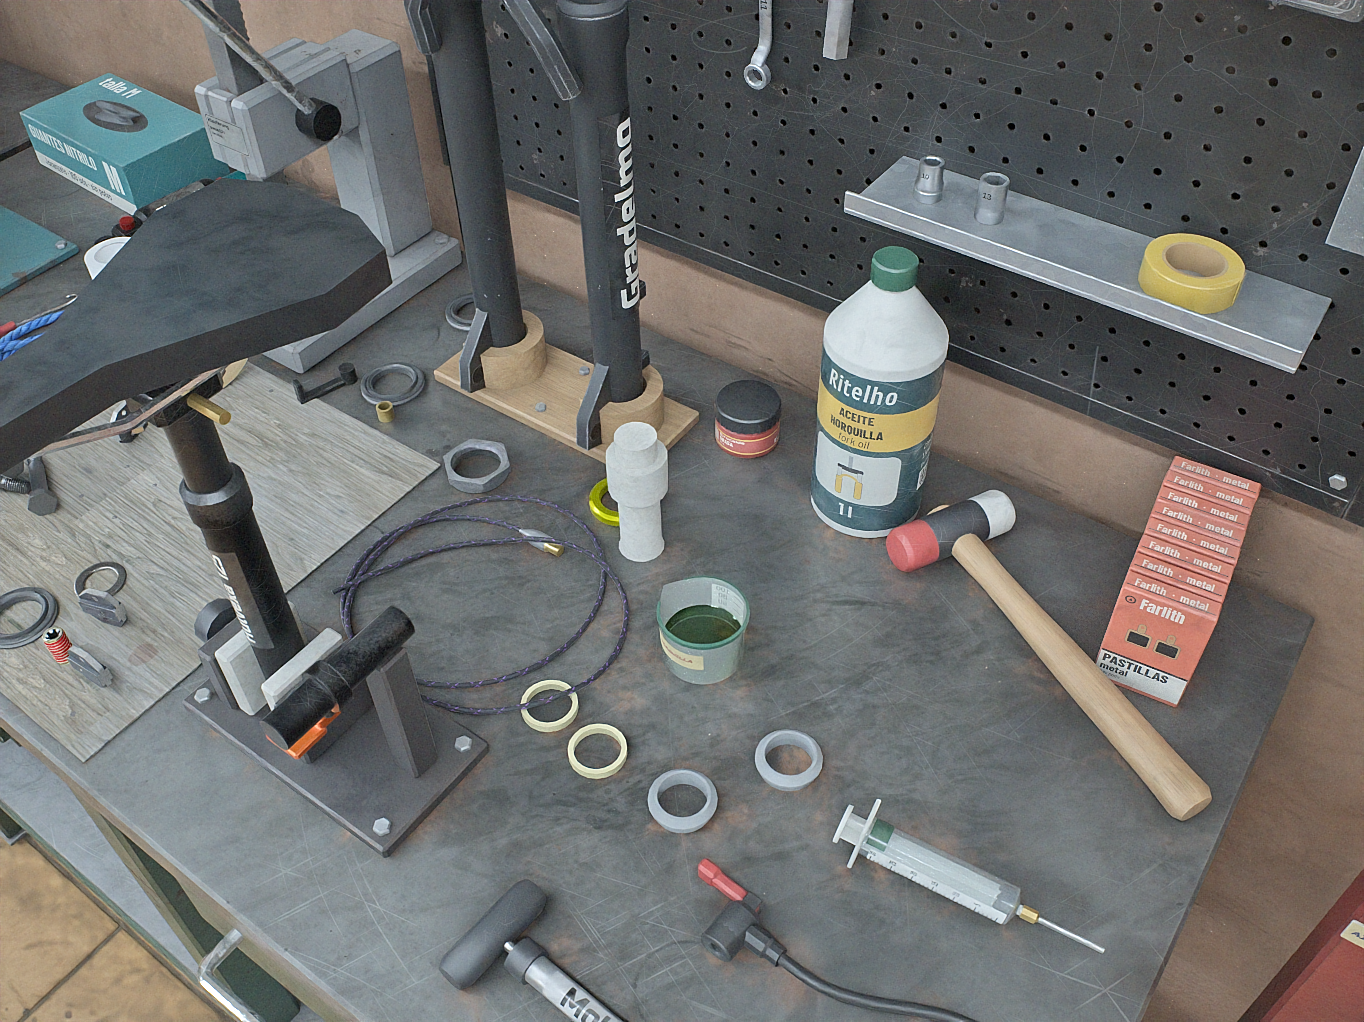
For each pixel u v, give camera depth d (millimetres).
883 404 842
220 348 584
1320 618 899
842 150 878
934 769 797
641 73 945
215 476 661
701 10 875
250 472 1002
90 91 1364
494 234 965
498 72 1038
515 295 1019
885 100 831
